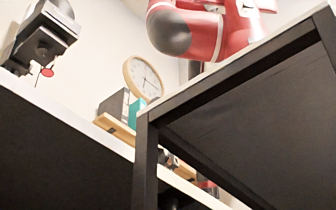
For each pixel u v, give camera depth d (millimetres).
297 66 760
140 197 717
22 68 1444
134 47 2411
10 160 895
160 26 1053
